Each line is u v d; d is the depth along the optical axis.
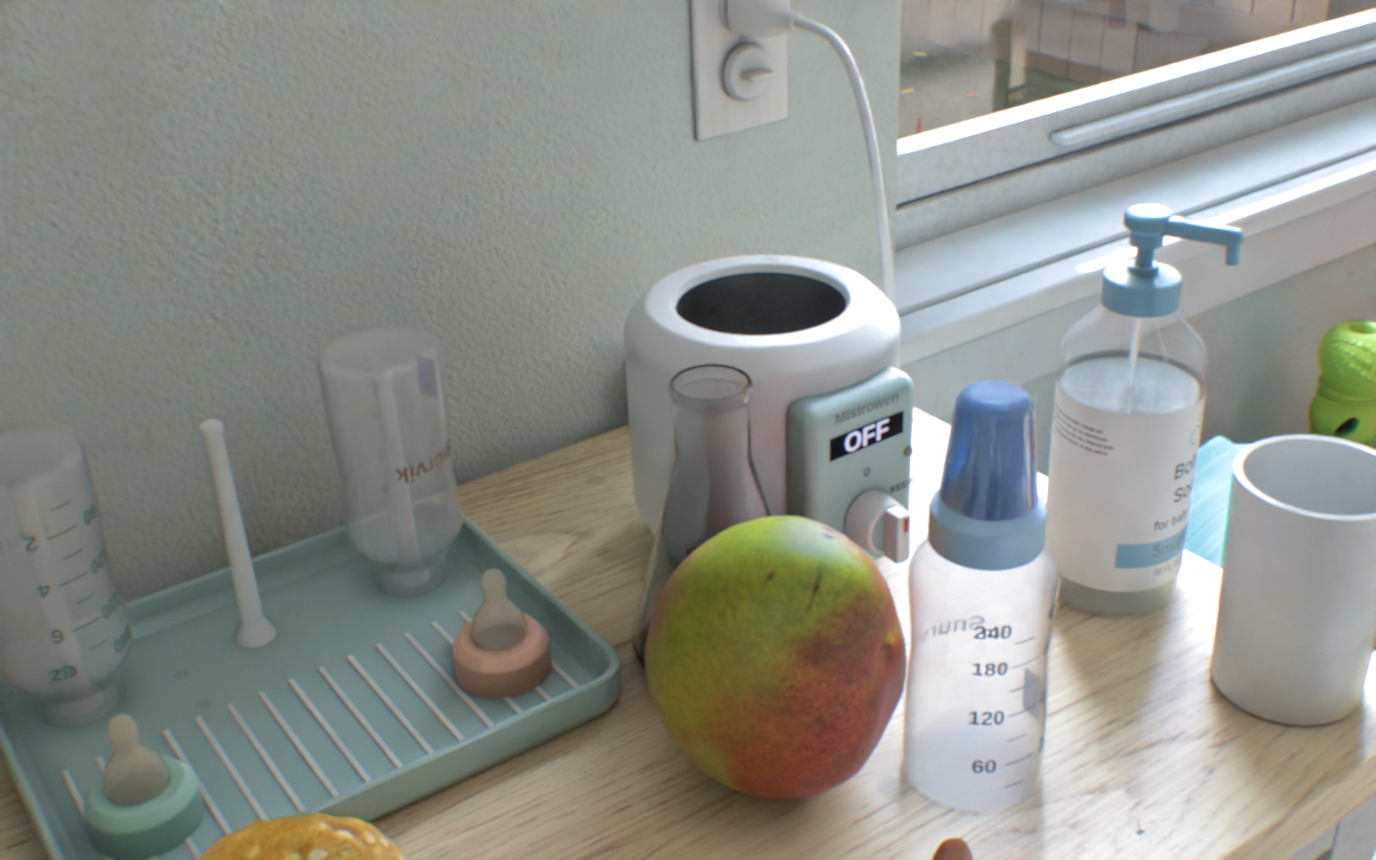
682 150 0.908
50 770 0.665
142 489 0.788
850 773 0.605
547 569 0.802
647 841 0.621
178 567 0.817
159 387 0.772
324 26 0.752
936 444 0.905
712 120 0.906
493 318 0.874
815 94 0.951
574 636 0.728
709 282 0.791
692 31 0.876
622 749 0.672
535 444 0.927
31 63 0.680
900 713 0.687
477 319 0.868
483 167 0.833
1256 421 1.407
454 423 0.886
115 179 0.721
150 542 0.802
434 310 0.850
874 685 0.583
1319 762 0.648
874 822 0.626
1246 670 0.668
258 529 0.837
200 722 0.689
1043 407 1.210
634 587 0.784
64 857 0.613
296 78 0.753
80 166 0.709
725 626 0.567
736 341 0.713
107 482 0.775
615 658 0.695
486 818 0.637
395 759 0.662
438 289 0.846
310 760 0.663
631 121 0.879
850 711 0.580
